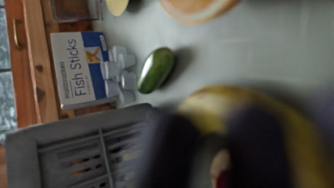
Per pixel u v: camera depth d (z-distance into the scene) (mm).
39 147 207
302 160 87
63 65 458
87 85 458
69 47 481
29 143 200
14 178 186
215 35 156
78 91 445
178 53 209
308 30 98
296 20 102
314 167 84
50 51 615
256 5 121
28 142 200
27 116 622
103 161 225
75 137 221
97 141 230
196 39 178
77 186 202
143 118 255
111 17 433
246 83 136
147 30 272
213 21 156
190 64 193
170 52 195
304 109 105
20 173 189
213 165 161
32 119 624
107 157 222
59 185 202
